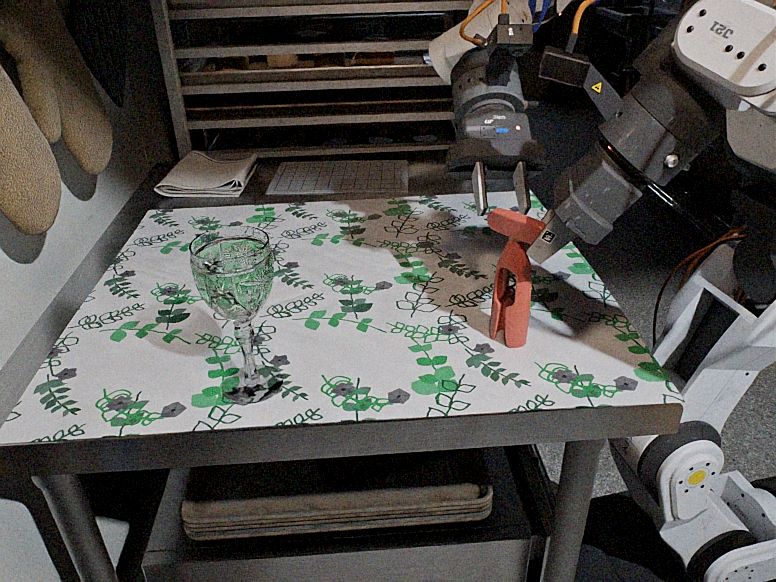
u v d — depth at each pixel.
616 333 0.773
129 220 1.112
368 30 4.706
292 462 1.020
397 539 0.933
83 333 0.801
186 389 0.699
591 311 0.817
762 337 0.886
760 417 1.943
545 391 0.681
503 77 0.759
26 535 0.833
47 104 0.802
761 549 1.151
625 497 1.474
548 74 0.582
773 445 1.838
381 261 0.952
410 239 1.015
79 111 0.892
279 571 0.929
